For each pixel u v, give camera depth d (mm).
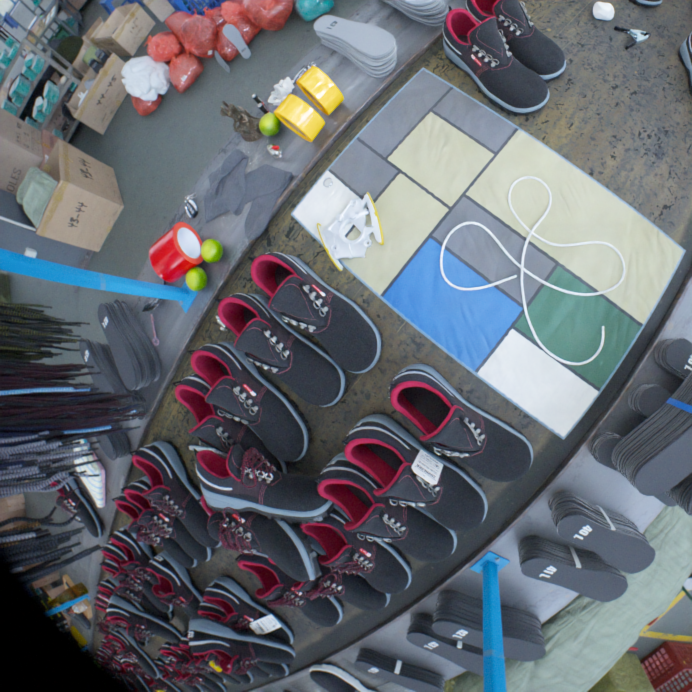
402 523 451
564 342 626
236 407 474
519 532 518
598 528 438
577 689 322
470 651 357
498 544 509
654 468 408
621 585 404
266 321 543
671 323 634
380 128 738
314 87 648
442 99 757
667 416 495
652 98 771
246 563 361
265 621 343
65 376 178
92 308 1276
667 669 664
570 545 505
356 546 429
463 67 747
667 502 485
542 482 551
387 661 358
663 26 845
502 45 669
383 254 666
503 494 544
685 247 675
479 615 405
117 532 320
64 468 100
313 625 397
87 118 1410
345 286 650
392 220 684
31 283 1260
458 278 656
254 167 715
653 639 811
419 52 783
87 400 188
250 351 497
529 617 429
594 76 782
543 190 703
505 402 597
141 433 509
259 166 716
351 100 759
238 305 584
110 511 400
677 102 771
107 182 1388
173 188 1495
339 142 730
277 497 412
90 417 184
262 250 665
